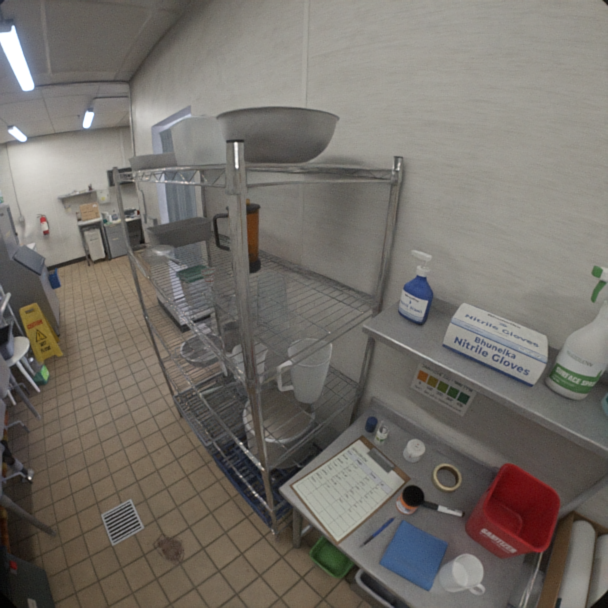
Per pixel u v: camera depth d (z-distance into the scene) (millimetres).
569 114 323
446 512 604
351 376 1037
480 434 683
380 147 652
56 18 735
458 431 741
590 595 261
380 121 622
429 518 603
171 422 1811
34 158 3423
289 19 665
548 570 382
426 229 645
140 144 2173
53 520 987
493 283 559
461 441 740
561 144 357
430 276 679
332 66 646
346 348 1008
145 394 2020
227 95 1025
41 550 813
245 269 404
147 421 1787
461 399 702
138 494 1286
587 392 358
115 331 2761
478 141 476
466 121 477
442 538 545
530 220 455
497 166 468
